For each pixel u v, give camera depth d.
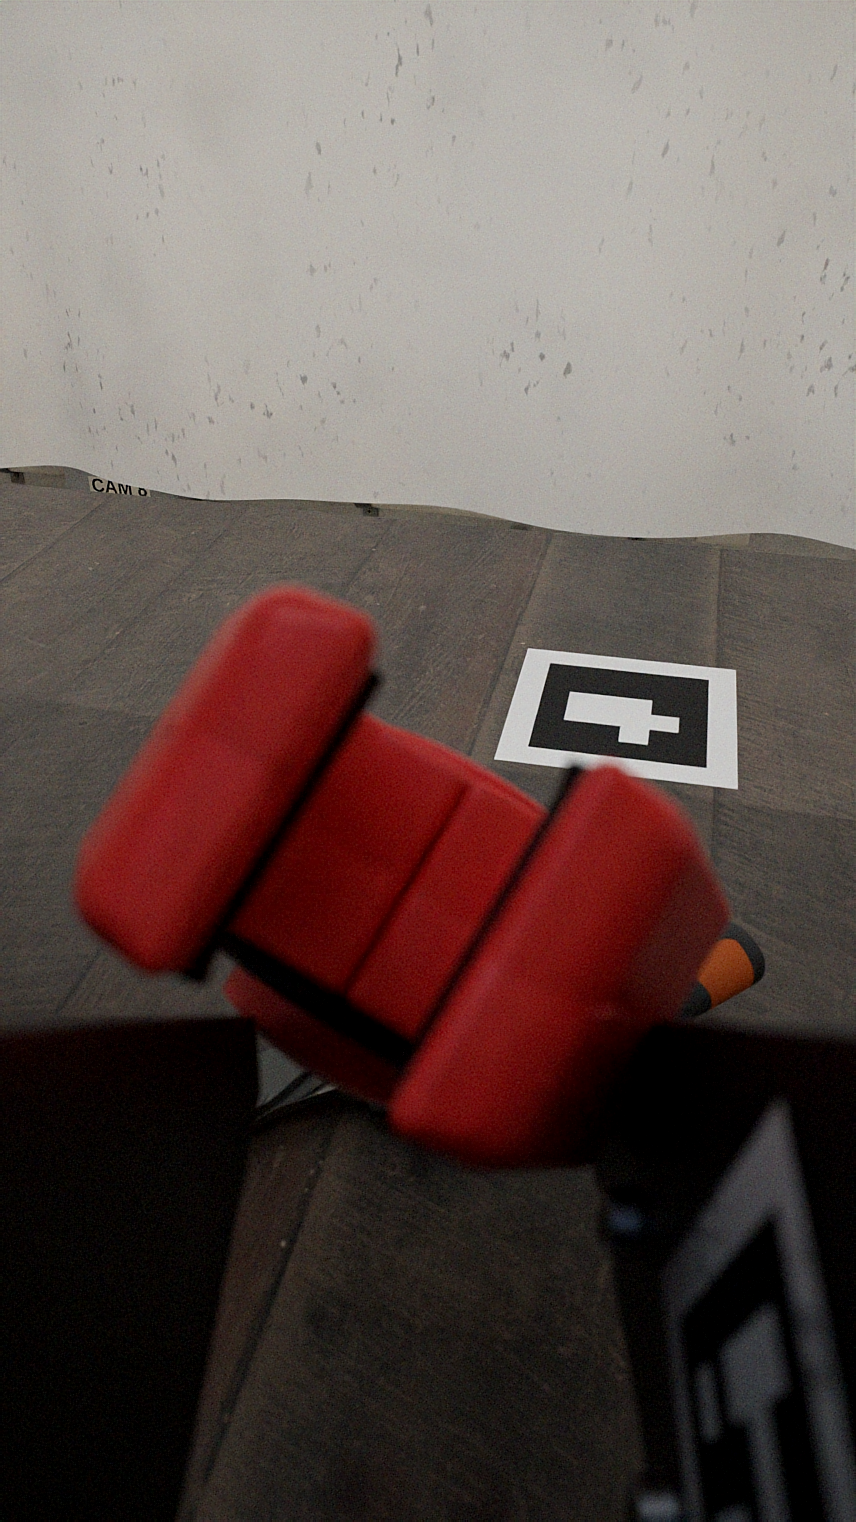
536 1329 0.265
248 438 0.688
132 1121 0.072
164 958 0.068
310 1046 0.124
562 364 0.618
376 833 0.115
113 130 0.609
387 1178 0.299
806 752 0.469
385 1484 0.238
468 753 0.469
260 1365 0.258
